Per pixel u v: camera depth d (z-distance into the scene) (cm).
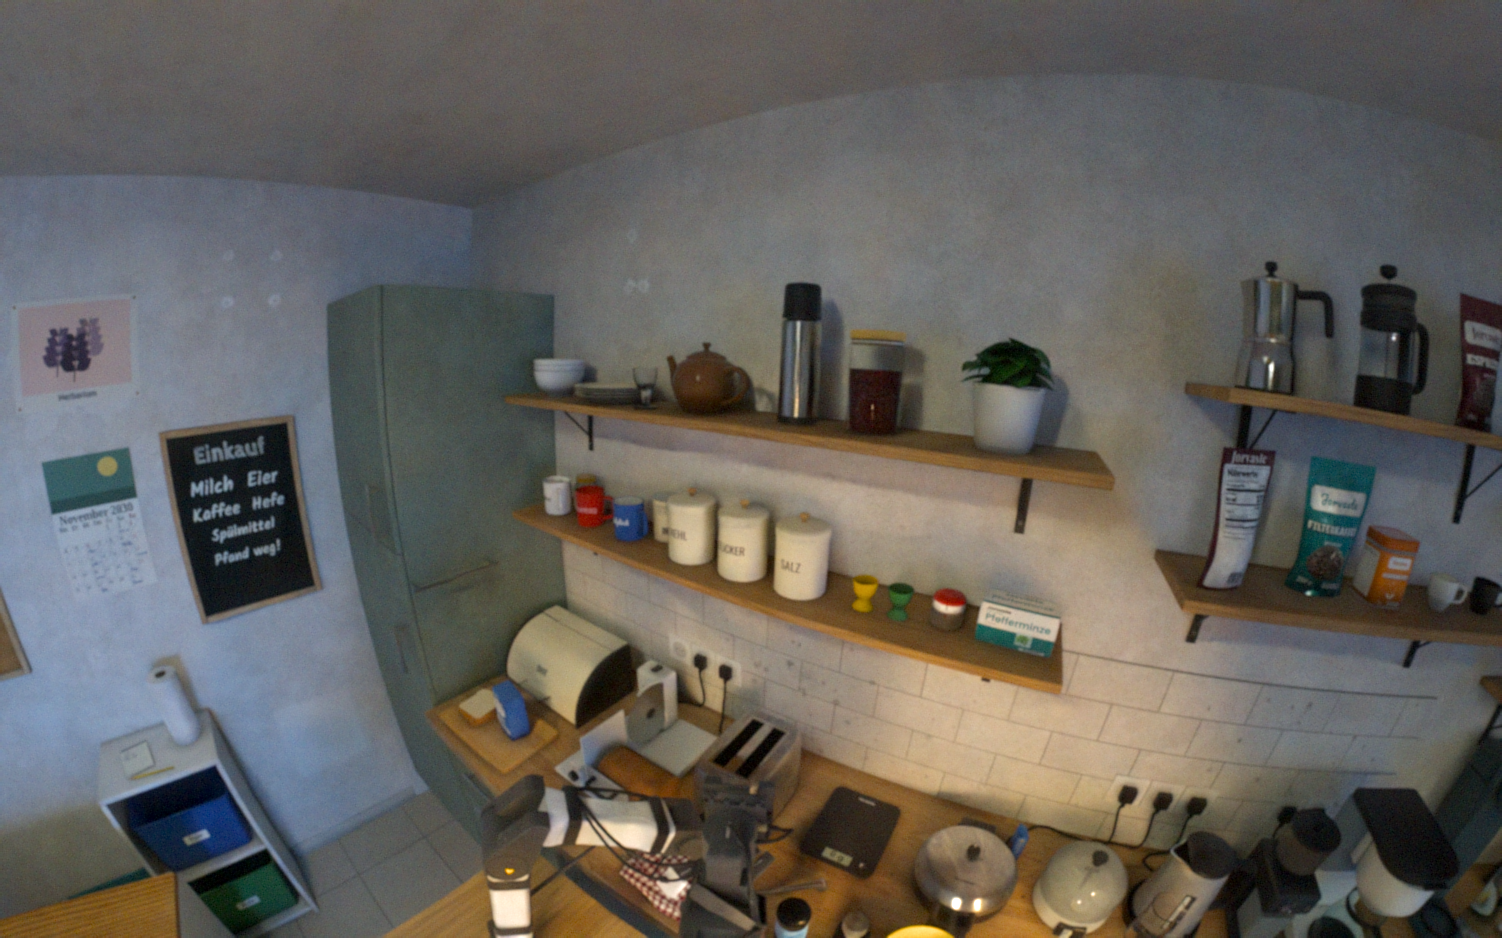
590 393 109.5
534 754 107.6
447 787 135.7
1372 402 40.4
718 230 110.8
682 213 115.4
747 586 99.0
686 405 100.2
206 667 95.0
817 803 99.6
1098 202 70.1
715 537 123.6
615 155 124.7
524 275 152.3
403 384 107.6
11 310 38.2
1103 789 78.8
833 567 107.4
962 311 86.0
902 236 89.6
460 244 166.7
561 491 130.6
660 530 119.7
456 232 164.2
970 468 68.6
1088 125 68.0
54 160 36.5
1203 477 67.0
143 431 80.1
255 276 105.2
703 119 104.4
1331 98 41.2
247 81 52.8
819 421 97.9
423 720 129.6
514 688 110.8
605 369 136.3
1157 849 71.2
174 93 44.3
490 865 43.1
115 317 68.2
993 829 80.5
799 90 89.2
